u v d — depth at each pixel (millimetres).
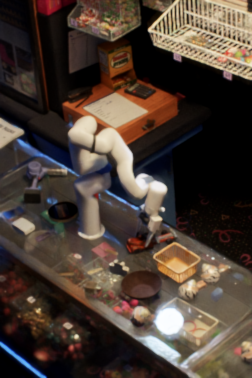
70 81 5417
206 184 6622
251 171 6700
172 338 4176
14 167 5250
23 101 5568
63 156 5410
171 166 5575
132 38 5624
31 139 5888
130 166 4409
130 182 4400
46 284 4567
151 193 4448
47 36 5192
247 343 4033
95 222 4700
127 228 5051
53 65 5288
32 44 5226
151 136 5233
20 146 5446
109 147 4353
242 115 6881
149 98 5328
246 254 6036
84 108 5284
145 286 4444
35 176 5061
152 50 7594
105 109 5261
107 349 5262
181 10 4523
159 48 7641
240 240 6143
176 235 4723
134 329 4248
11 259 4716
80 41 5344
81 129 4377
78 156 4504
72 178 5157
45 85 5441
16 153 5512
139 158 5130
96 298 4894
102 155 4559
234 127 6996
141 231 4968
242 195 6499
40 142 5520
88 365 5180
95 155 4550
